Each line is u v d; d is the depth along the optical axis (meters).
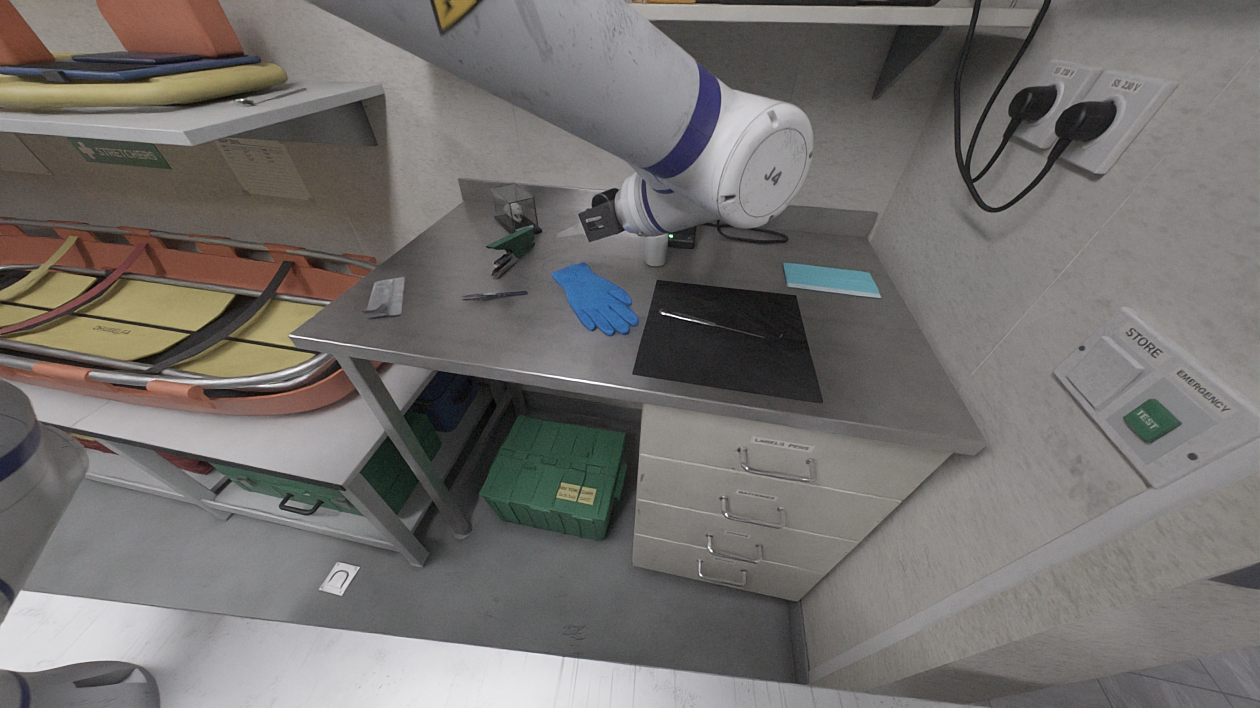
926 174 0.752
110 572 1.190
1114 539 0.354
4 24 0.747
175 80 0.680
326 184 1.152
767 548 0.866
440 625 1.097
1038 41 0.531
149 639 0.466
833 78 0.762
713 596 1.155
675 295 0.746
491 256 0.854
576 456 1.269
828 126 0.815
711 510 0.802
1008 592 0.450
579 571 1.203
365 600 1.141
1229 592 0.300
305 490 1.157
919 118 0.777
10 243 1.453
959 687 0.580
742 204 0.325
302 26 0.886
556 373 0.590
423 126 0.982
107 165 1.269
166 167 1.224
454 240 0.909
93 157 1.255
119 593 1.149
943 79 0.731
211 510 1.266
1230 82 0.328
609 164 0.954
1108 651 0.406
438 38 0.203
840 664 0.808
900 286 0.789
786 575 0.940
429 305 0.717
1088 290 0.419
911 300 0.744
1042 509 0.436
